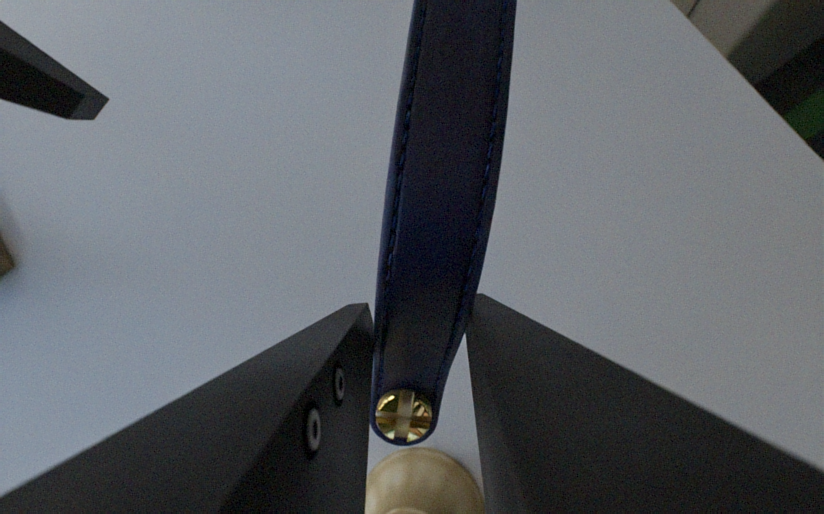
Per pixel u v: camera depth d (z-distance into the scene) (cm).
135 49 38.1
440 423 30.9
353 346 9.8
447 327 10.5
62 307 36.2
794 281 28.9
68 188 37.4
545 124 32.4
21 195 38.0
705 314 29.4
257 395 6.3
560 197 31.6
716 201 30.1
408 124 8.8
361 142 34.2
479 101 8.8
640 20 32.3
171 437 5.3
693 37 31.6
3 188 38.3
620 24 32.5
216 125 36.1
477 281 9.4
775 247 29.3
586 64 32.5
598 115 31.9
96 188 37.0
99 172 37.2
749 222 29.7
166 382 34.1
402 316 10.3
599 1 32.9
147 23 38.2
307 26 36.0
